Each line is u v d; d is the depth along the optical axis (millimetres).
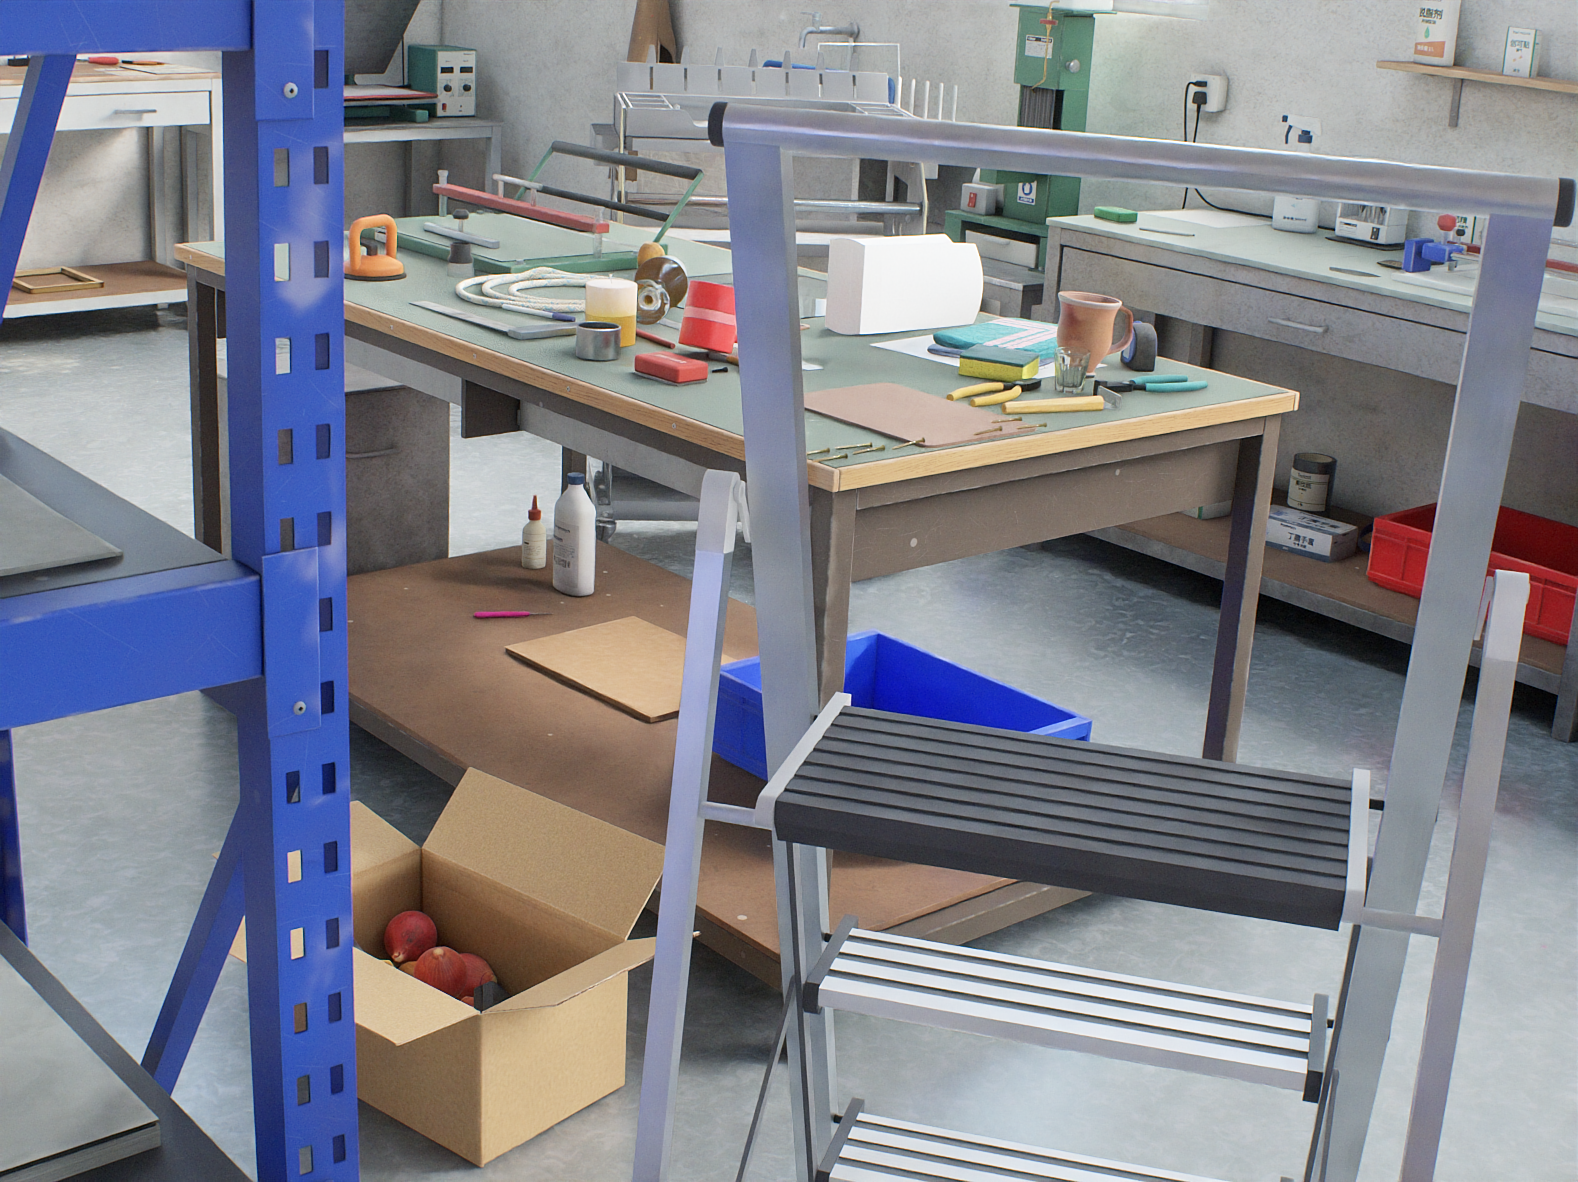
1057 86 5217
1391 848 1488
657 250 3712
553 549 4156
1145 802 1417
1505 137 4610
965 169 5819
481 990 2676
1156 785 1442
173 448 5567
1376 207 4794
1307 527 4669
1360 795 1443
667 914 1465
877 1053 2823
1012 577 4881
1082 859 1338
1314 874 1321
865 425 2713
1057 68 5201
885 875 3027
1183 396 3010
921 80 5966
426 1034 2519
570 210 7379
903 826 1365
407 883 2853
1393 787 1453
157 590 1106
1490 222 1179
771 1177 2531
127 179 7184
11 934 1578
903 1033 2878
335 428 1145
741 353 1377
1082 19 5198
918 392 2914
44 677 1072
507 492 5330
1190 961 3121
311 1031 1246
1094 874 1340
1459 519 1306
